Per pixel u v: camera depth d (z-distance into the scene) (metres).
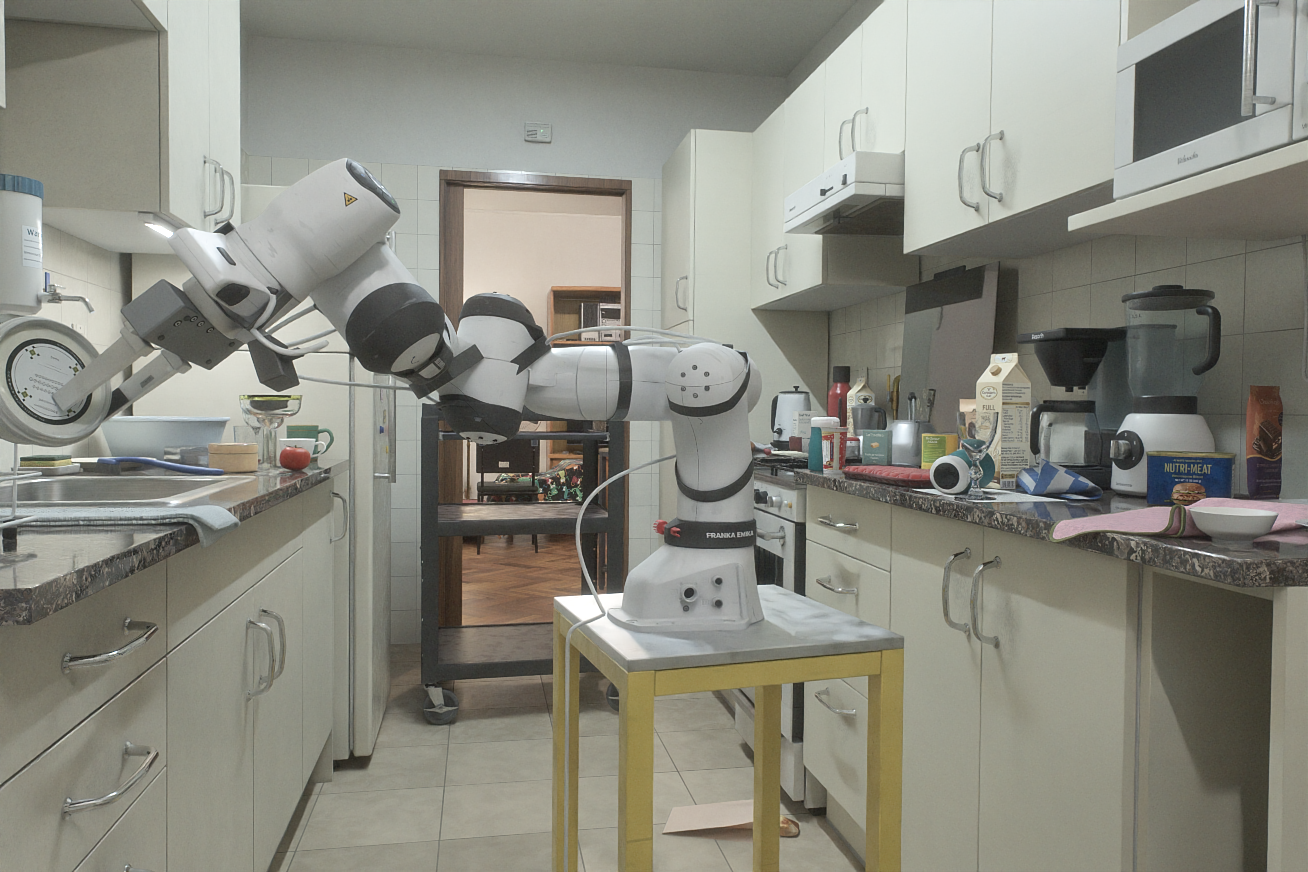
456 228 4.192
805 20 3.762
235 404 2.625
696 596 1.271
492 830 2.343
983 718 1.545
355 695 2.708
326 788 2.591
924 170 2.299
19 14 1.885
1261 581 0.986
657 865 2.172
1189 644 1.202
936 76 2.242
